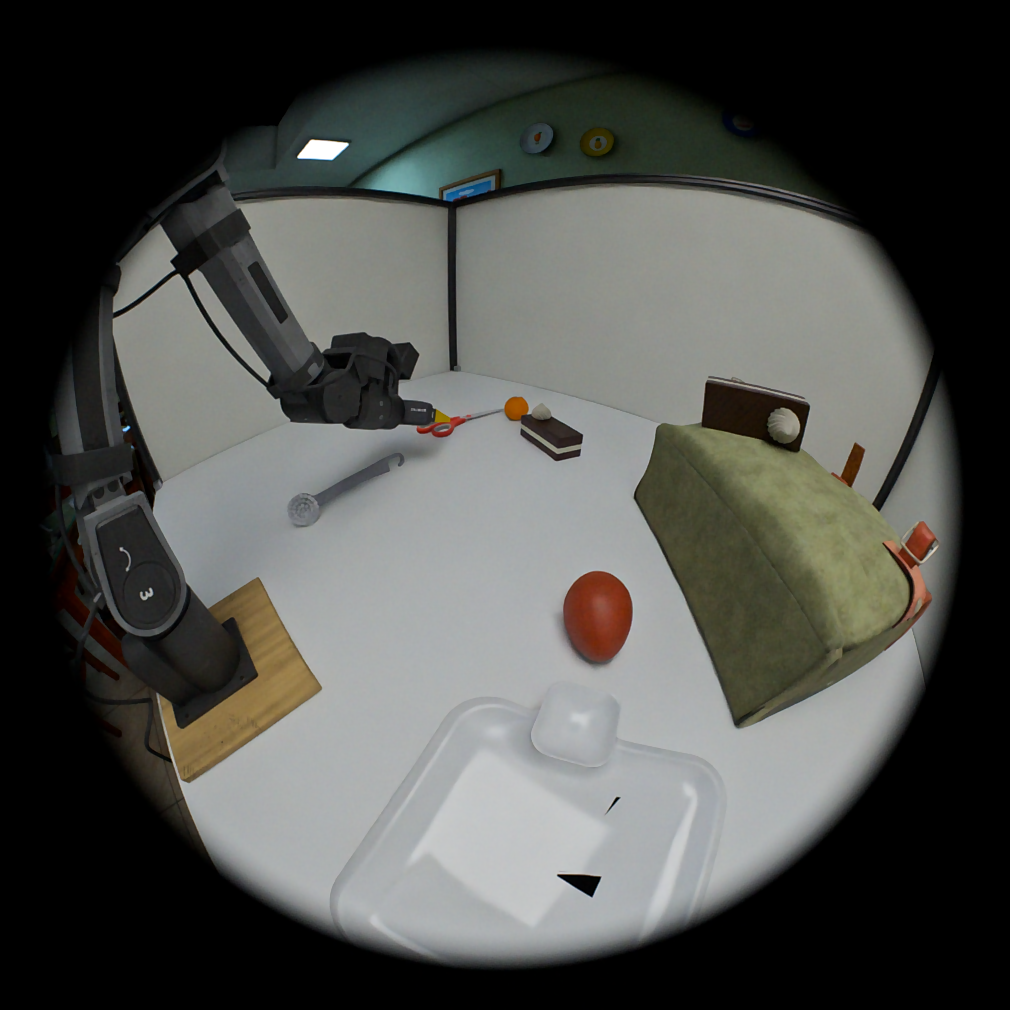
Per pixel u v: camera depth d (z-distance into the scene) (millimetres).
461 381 937
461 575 323
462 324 957
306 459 527
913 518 254
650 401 704
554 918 79
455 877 103
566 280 677
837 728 141
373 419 377
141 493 109
